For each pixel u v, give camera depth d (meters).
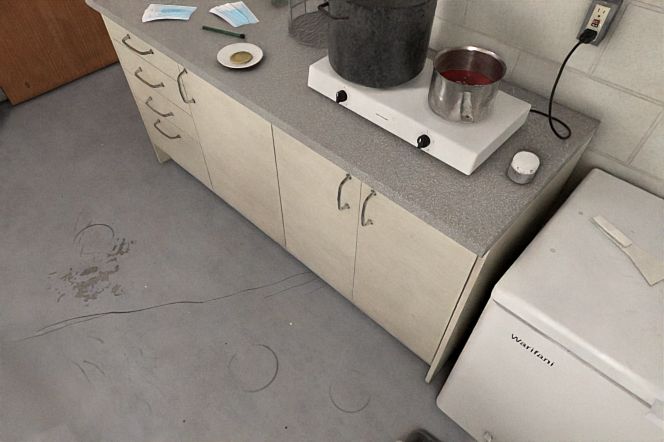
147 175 2.469
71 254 2.139
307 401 1.715
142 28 1.652
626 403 0.977
